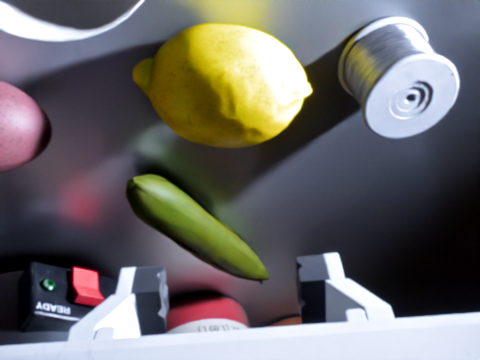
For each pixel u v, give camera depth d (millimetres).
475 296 720
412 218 609
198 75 380
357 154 539
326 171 544
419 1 458
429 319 190
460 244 652
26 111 398
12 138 390
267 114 385
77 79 435
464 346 179
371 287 665
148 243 550
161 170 502
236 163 515
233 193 535
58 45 417
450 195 600
